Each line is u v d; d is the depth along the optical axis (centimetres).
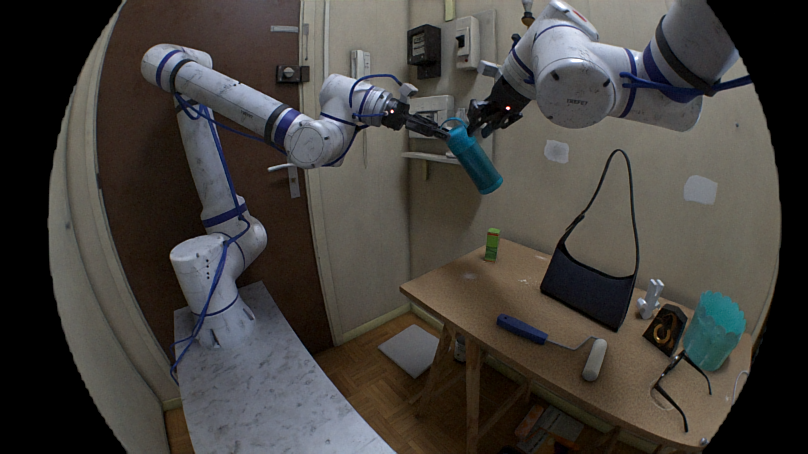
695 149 46.0
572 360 45.5
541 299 66.3
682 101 18.6
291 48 86.7
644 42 47.7
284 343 64.1
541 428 87.7
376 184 133.6
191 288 51.8
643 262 65.6
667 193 56.1
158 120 62.3
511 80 40.6
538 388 106.3
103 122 45.0
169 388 79.2
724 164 38.9
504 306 64.7
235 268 64.6
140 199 64.4
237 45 72.7
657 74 18.7
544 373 43.6
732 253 39.8
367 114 59.8
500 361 123.8
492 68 46.6
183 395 40.8
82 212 44.9
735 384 18.0
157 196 69.1
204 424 35.9
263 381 51.2
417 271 161.2
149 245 69.9
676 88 16.9
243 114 47.2
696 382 28.9
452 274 80.2
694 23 8.6
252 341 63.0
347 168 120.5
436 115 110.3
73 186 38.9
